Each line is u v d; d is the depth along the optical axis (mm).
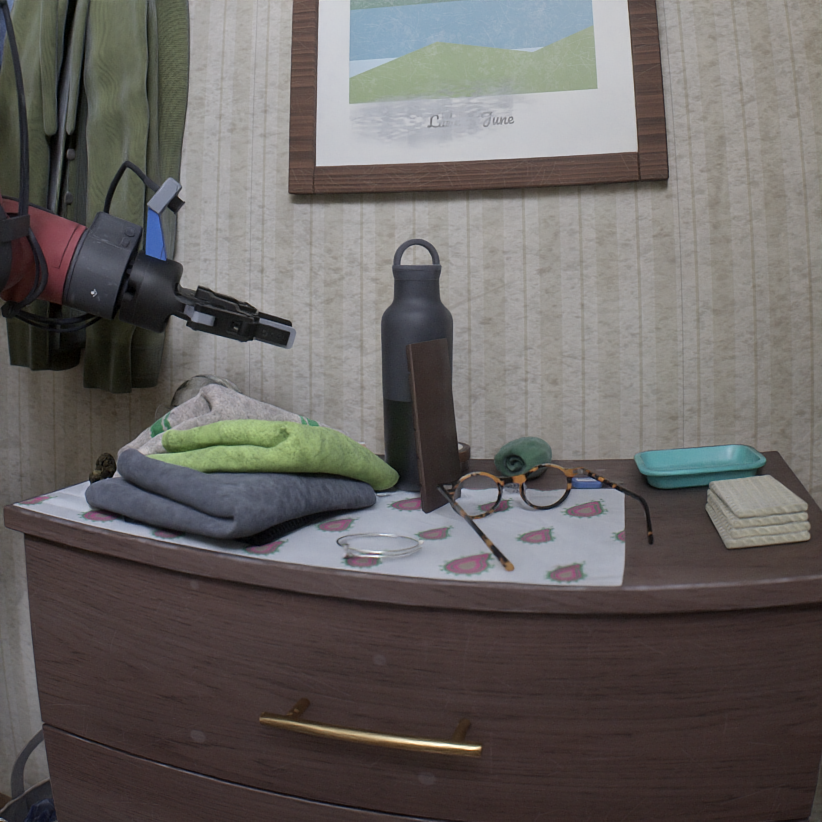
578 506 683
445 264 973
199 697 540
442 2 1046
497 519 658
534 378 909
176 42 1123
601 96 963
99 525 600
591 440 872
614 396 879
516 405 906
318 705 518
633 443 859
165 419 734
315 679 525
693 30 964
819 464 792
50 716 563
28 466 1045
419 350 740
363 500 686
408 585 520
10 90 1010
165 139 1077
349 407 956
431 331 786
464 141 993
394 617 526
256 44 1115
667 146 938
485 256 962
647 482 746
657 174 912
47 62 988
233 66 1116
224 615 557
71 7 1104
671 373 869
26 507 621
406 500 726
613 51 972
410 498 733
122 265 761
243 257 1042
